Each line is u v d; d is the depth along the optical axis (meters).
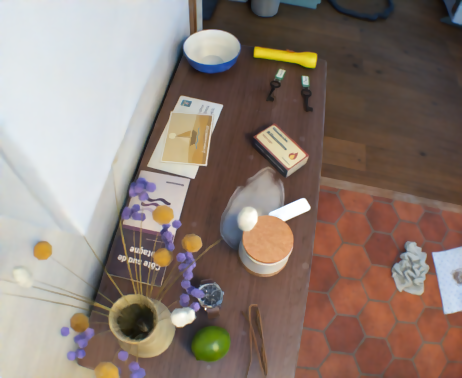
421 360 1.360
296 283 0.721
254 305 0.668
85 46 0.200
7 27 0.129
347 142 1.871
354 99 2.015
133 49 0.275
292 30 2.288
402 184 1.762
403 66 2.179
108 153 0.273
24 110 0.157
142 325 0.671
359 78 2.099
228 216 0.786
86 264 0.665
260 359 0.622
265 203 0.801
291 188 0.820
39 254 0.406
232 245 0.757
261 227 0.689
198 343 0.613
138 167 0.881
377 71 2.139
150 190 0.379
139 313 0.666
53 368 0.564
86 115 0.224
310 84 0.970
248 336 0.672
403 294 1.501
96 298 0.698
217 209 0.793
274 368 0.644
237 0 2.422
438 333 1.412
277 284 0.720
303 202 0.798
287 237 0.680
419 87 2.096
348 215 1.678
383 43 2.279
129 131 0.769
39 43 0.155
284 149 0.829
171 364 0.644
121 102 0.277
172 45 0.939
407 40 2.319
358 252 1.594
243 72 0.984
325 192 1.731
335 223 1.658
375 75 2.120
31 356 0.486
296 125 0.902
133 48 0.274
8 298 0.417
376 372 1.346
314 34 2.278
